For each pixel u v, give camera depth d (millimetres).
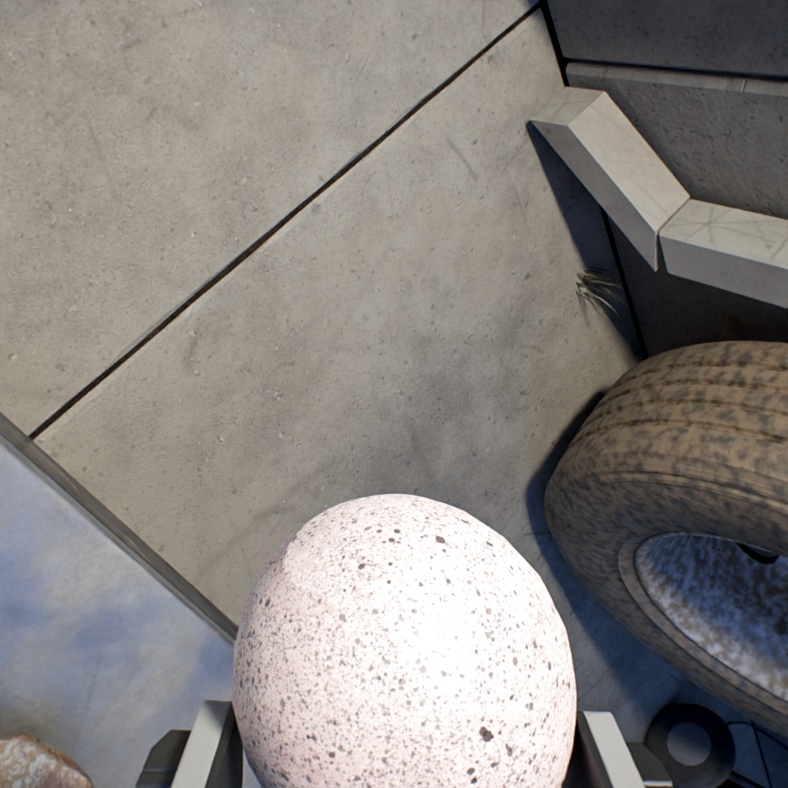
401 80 1174
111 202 984
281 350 1209
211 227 1074
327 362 1269
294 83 1075
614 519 1434
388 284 1290
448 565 128
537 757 127
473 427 1534
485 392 1520
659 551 1599
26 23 866
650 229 1298
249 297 1145
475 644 123
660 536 1434
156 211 1022
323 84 1101
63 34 891
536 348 1566
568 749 138
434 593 124
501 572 132
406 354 1365
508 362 1531
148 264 1039
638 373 1450
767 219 1214
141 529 1169
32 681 494
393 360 1352
